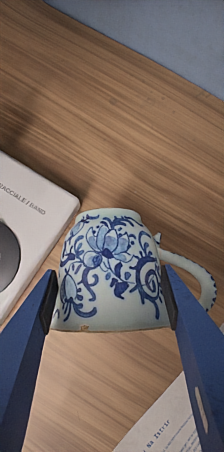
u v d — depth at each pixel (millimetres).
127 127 322
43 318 120
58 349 281
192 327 105
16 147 314
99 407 273
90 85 329
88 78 331
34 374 108
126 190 310
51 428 268
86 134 319
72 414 271
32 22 342
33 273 273
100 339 284
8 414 81
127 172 313
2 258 257
